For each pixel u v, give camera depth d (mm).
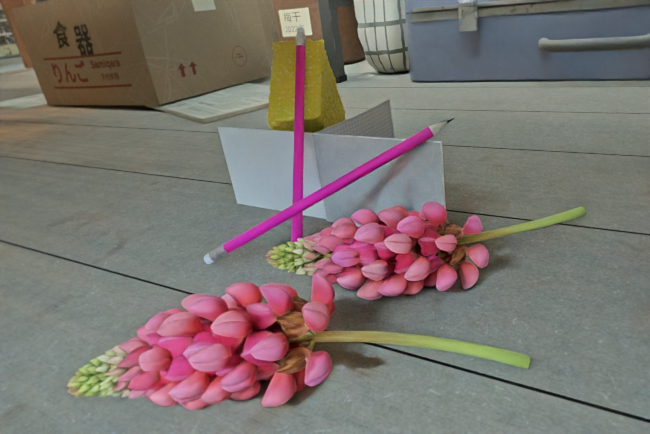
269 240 339
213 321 196
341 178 295
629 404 182
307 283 282
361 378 208
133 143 645
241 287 204
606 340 215
